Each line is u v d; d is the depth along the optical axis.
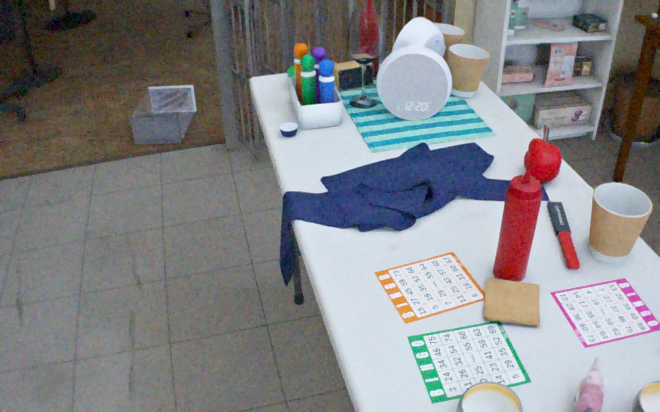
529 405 0.808
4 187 2.441
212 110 3.058
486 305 0.955
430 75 1.390
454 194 1.185
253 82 1.595
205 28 4.052
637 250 1.088
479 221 1.139
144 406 1.616
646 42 2.289
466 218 1.145
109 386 1.659
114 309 1.910
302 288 2.045
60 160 2.633
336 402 1.680
